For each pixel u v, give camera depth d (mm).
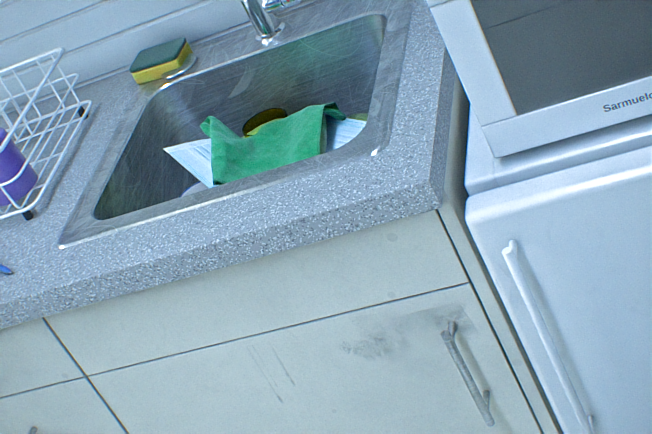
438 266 1412
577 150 1316
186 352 1577
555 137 1317
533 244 1320
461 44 1267
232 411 1630
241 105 1867
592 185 1263
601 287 1341
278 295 1484
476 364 1498
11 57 2041
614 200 1266
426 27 1609
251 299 1496
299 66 1808
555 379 1439
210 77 1850
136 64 1909
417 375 1528
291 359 1549
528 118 1308
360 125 1687
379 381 1546
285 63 1810
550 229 1304
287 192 1413
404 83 1504
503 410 1540
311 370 1555
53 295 1495
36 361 1636
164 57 1879
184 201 1511
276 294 1484
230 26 1930
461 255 1396
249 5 1795
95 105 1944
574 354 1409
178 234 1452
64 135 1898
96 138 1826
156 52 1912
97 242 1535
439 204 1306
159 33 1961
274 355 1550
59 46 2010
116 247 1499
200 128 1905
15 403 1699
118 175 1709
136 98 1877
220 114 1884
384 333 1493
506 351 1476
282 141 1697
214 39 1941
